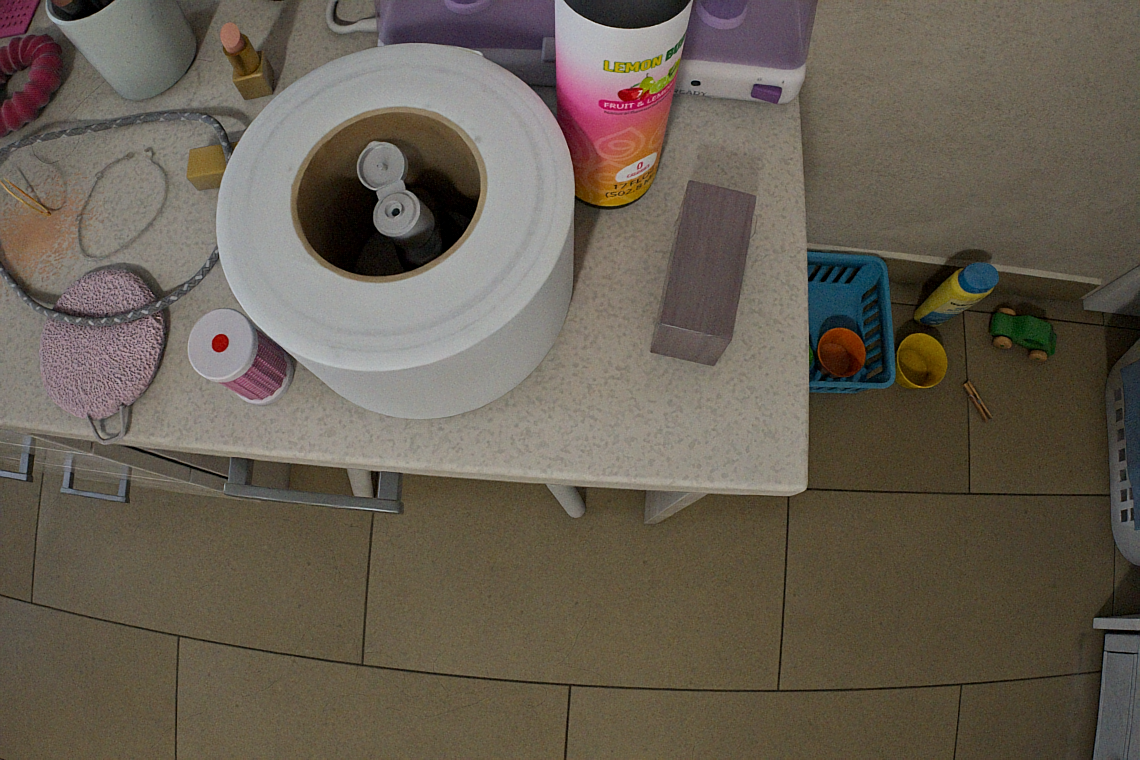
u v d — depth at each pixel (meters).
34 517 1.186
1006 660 1.145
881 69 0.751
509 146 0.341
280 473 1.167
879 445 1.226
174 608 1.159
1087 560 1.181
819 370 1.243
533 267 0.328
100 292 0.426
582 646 1.157
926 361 1.252
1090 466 1.218
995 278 1.080
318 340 0.321
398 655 1.151
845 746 1.119
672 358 0.429
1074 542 1.188
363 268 0.440
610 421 0.421
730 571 1.183
